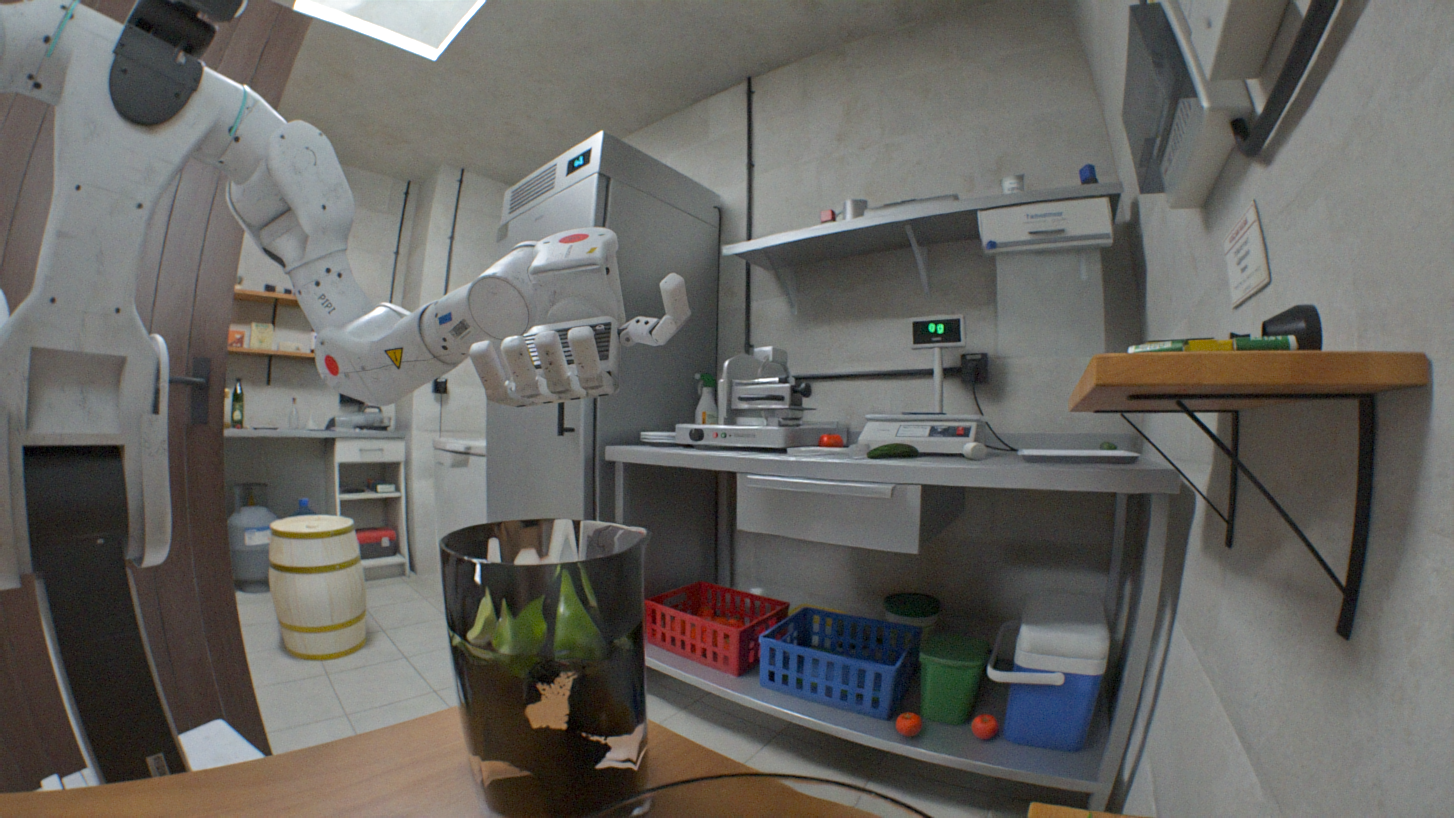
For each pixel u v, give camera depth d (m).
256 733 0.737
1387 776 0.091
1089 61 1.171
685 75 2.025
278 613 1.350
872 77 1.698
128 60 0.182
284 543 1.368
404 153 2.430
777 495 1.180
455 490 2.333
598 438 1.571
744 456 1.233
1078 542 1.283
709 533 2.034
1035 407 1.382
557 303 0.399
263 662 1.253
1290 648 0.272
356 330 0.517
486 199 2.910
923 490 1.004
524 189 1.840
